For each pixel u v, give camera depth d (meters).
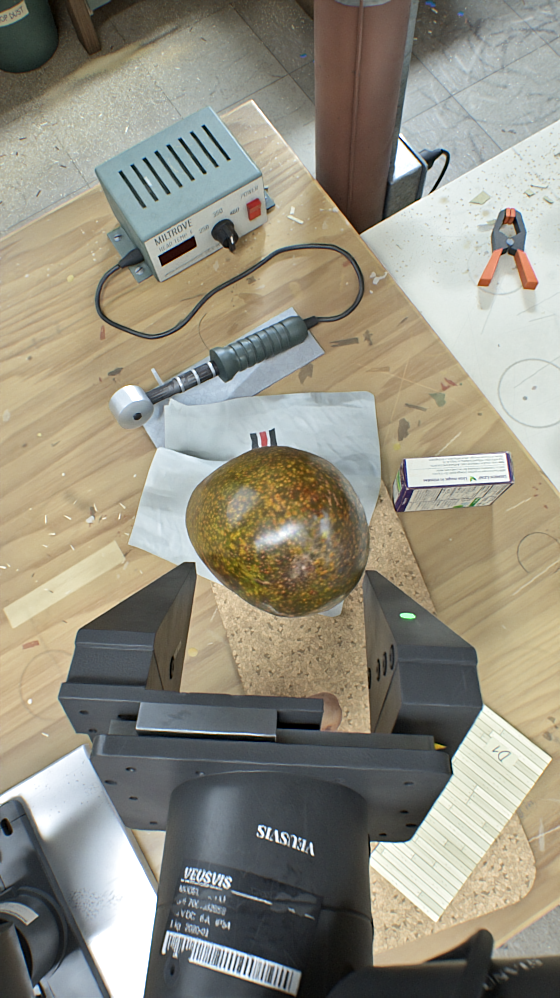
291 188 0.682
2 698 0.569
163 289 0.661
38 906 0.490
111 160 0.617
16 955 0.402
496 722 0.530
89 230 0.685
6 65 1.751
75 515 0.607
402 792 0.193
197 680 0.563
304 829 0.176
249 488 0.262
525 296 0.656
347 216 0.819
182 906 0.169
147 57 1.763
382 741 0.190
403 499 0.546
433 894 0.502
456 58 1.697
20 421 0.635
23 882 0.509
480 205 0.686
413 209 0.689
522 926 0.500
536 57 1.682
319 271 0.655
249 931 0.158
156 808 0.215
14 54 1.713
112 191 0.608
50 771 0.538
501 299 0.657
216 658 0.567
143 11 1.807
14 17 1.619
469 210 0.685
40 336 0.657
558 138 0.701
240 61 1.739
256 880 0.166
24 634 0.582
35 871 0.510
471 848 0.508
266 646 0.562
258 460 0.275
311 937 0.160
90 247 0.679
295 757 0.181
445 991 0.121
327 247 0.657
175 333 0.648
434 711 0.199
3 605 0.590
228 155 0.610
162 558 0.592
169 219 0.596
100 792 0.532
